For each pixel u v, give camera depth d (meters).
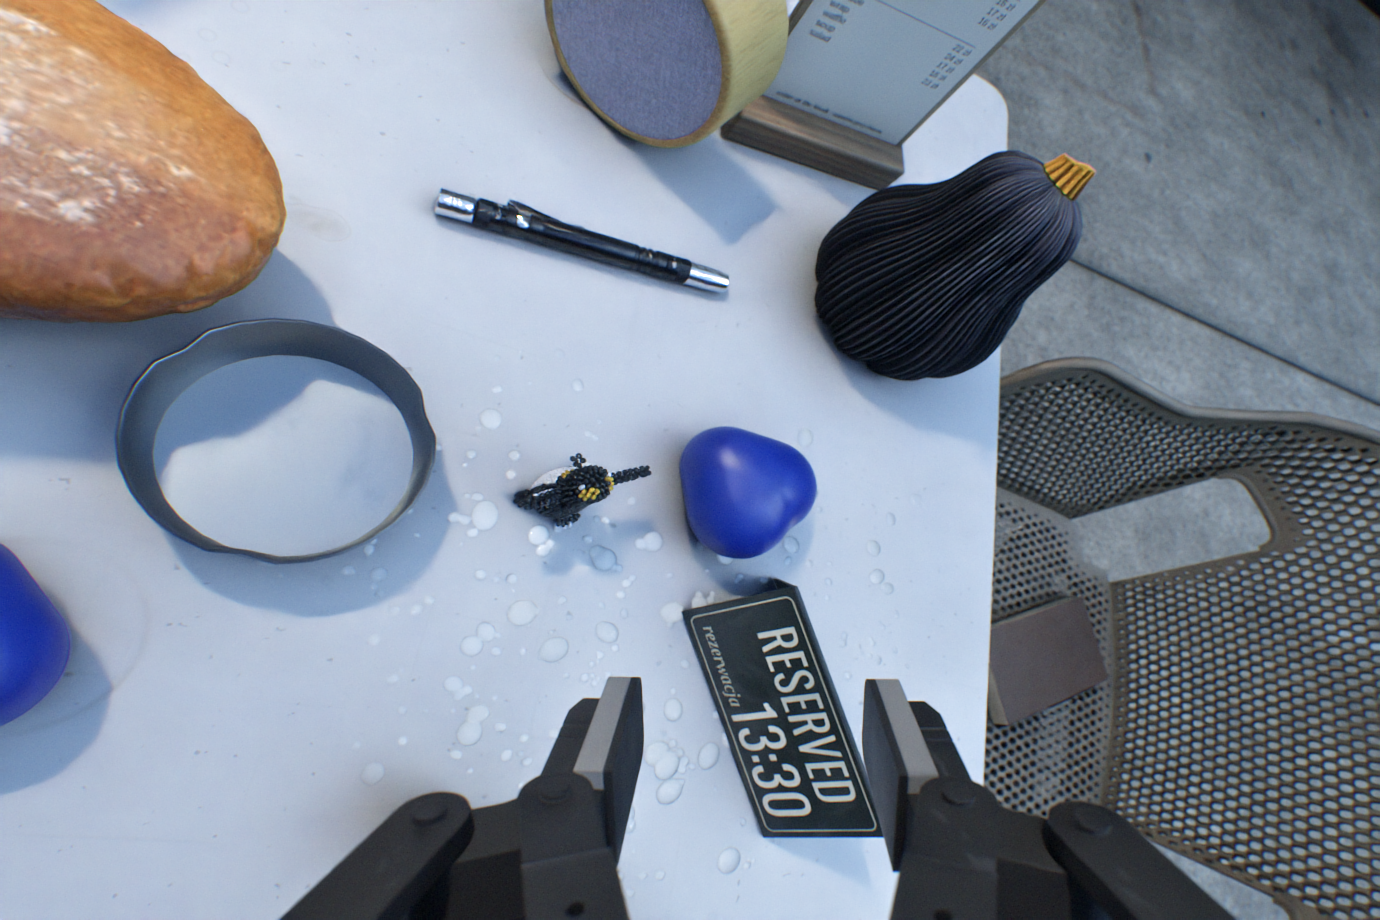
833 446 0.416
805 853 0.348
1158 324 1.988
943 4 0.377
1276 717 0.779
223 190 0.237
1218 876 1.561
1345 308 2.582
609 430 0.355
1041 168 0.344
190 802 0.248
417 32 0.360
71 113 0.212
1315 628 0.790
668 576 0.350
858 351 0.412
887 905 0.361
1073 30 2.172
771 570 0.378
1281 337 2.305
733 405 0.392
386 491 0.298
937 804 0.116
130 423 0.245
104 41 0.222
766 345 0.412
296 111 0.323
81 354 0.265
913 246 0.374
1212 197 2.321
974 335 0.394
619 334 0.371
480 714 0.297
